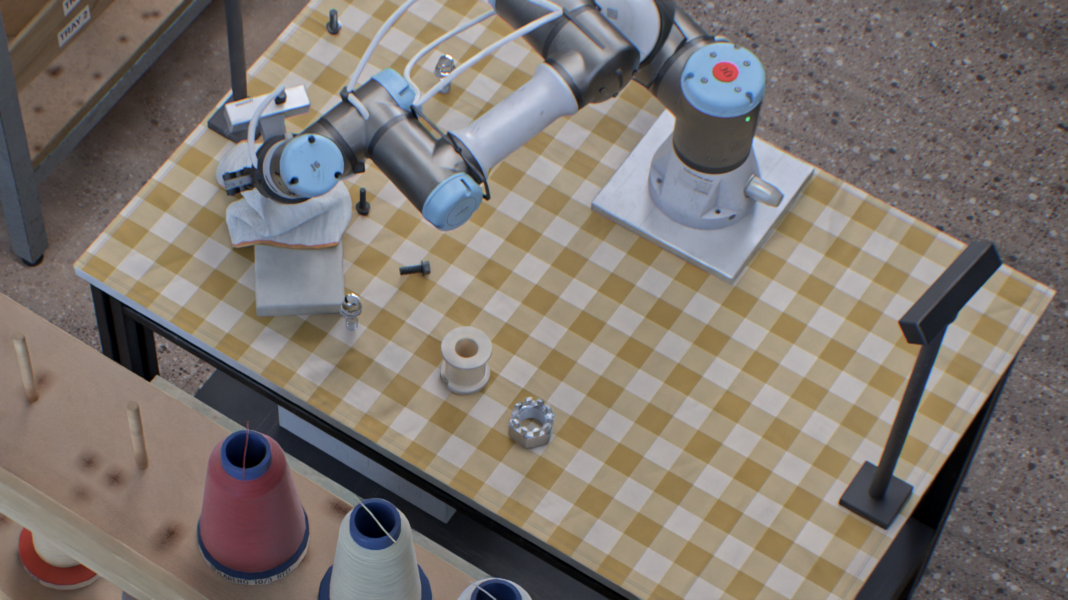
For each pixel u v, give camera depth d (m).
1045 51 3.885
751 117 2.674
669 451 2.681
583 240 2.817
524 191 2.850
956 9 3.926
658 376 2.728
